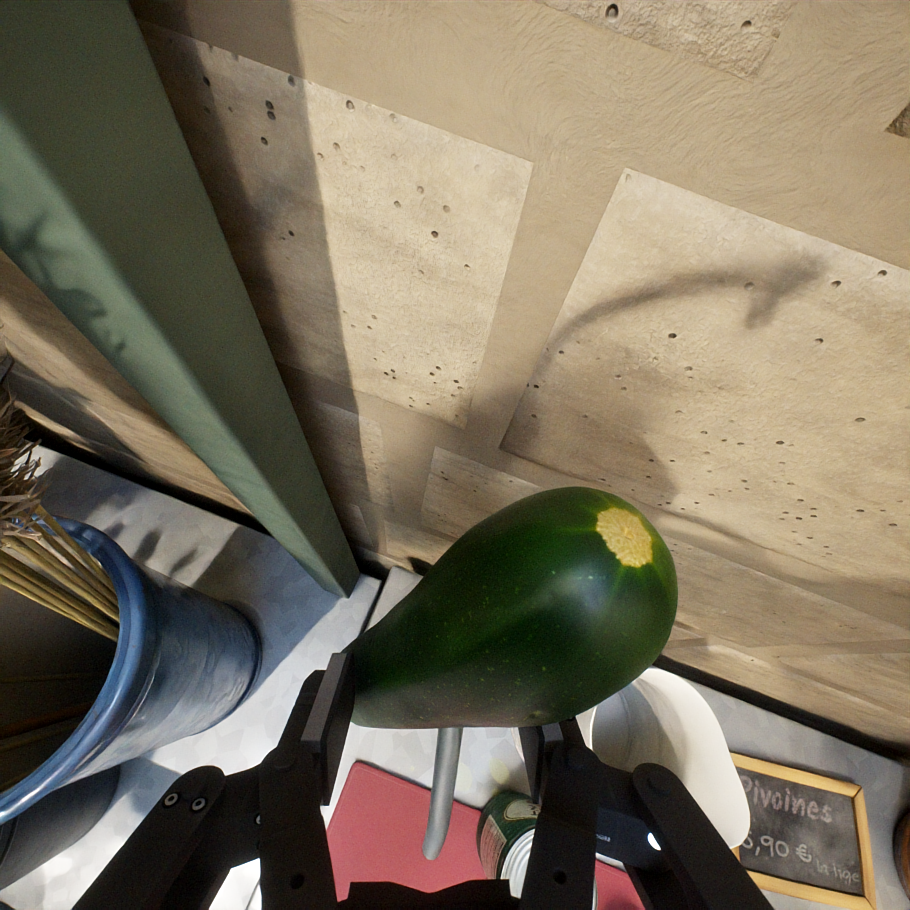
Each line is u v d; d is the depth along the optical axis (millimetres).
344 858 395
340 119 125
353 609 618
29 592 264
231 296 154
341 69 115
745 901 84
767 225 111
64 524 300
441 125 118
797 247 113
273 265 187
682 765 335
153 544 622
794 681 442
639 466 218
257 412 200
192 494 720
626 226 122
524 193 126
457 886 86
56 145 89
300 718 127
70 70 86
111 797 674
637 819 103
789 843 439
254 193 158
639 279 134
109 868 86
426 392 229
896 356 128
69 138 90
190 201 124
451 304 171
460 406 230
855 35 81
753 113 95
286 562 634
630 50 93
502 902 84
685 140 103
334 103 122
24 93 81
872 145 93
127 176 104
